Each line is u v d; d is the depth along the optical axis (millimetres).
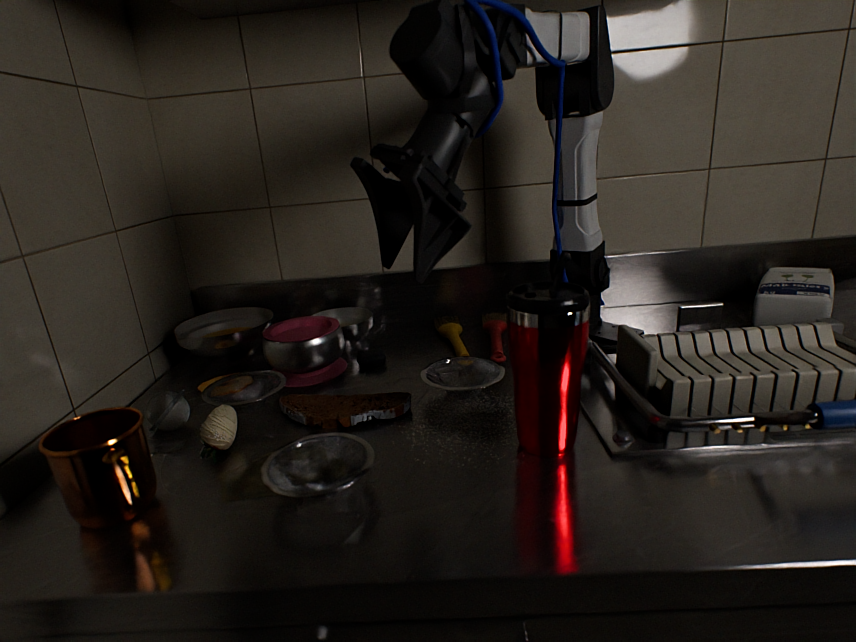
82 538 495
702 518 449
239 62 910
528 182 964
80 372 708
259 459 600
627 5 865
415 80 489
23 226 626
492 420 638
